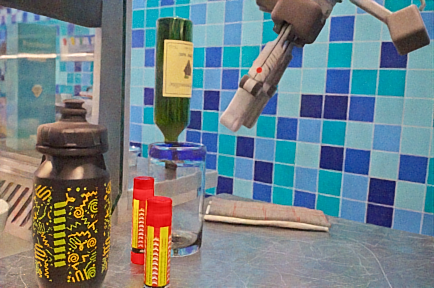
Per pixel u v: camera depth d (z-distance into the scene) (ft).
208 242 1.925
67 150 1.259
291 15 1.070
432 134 5.187
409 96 5.317
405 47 0.992
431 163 5.213
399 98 5.389
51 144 1.263
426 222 5.282
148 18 7.807
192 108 7.341
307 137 6.142
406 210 5.418
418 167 5.305
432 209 5.233
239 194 6.885
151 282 1.329
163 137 7.777
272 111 6.444
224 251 1.825
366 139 5.661
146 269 1.336
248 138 6.720
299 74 6.156
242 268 1.657
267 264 1.708
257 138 6.625
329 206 6.015
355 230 2.210
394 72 5.404
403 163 5.408
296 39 1.124
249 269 1.651
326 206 6.041
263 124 6.548
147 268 1.333
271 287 1.505
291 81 6.235
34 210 1.306
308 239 2.034
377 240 2.065
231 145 6.916
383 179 5.565
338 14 5.776
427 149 5.231
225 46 6.868
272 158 6.493
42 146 1.279
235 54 6.767
